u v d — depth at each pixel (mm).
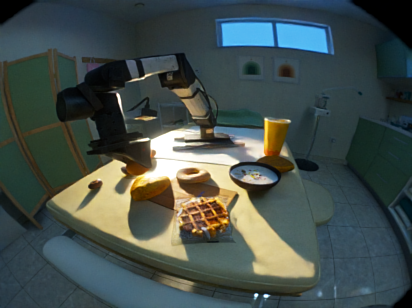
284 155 585
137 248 246
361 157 1321
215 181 437
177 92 473
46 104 860
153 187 368
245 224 288
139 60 260
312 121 1653
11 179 735
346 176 1467
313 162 1801
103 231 278
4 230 667
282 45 1237
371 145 1127
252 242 246
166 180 401
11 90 606
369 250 575
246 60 1464
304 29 952
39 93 776
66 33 754
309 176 1537
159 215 323
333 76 1187
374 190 1014
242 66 1532
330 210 489
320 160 1896
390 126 782
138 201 368
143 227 291
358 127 1368
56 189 1214
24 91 686
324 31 846
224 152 623
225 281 191
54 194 1215
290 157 568
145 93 2181
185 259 223
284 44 1217
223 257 223
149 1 814
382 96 990
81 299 466
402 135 643
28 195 889
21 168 857
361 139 1321
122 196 387
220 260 218
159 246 249
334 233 811
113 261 756
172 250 241
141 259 240
